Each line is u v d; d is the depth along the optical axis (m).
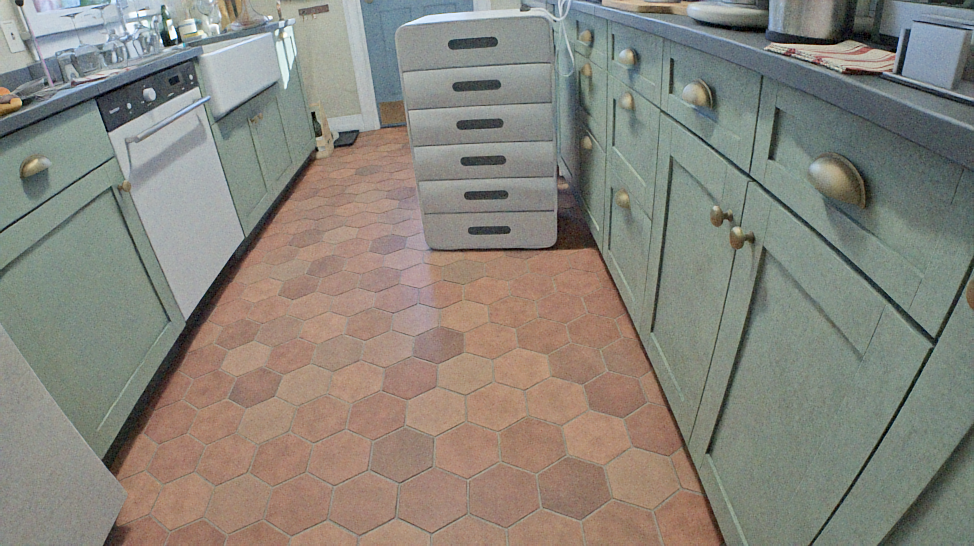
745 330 0.760
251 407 1.372
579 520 1.021
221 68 1.804
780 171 0.607
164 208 1.483
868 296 0.457
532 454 1.182
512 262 1.936
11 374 0.747
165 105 1.494
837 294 0.511
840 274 0.503
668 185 1.041
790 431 0.633
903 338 0.406
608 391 1.334
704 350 0.918
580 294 1.724
